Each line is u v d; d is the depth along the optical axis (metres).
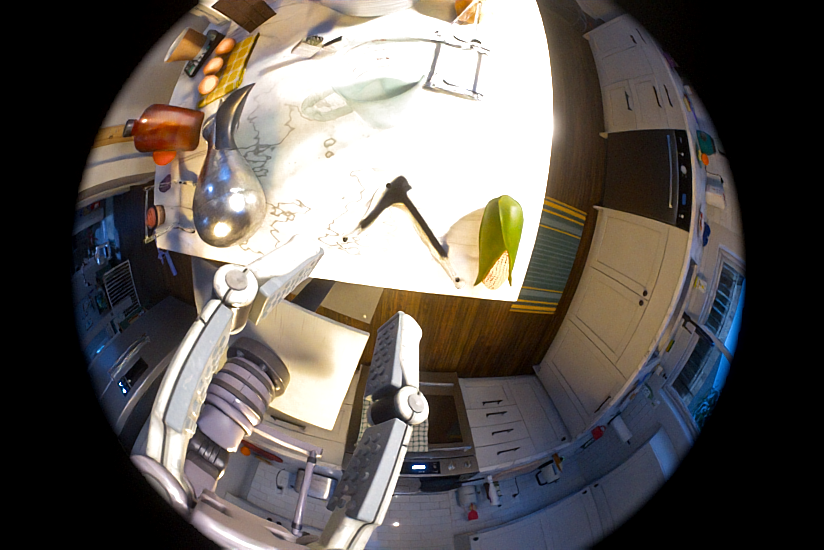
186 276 1.315
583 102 0.862
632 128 0.590
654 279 0.596
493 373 1.657
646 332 0.594
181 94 0.162
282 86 0.220
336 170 0.280
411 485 0.809
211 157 0.181
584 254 1.282
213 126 0.178
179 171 0.246
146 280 1.336
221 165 0.185
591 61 0.656
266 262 0.051
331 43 0.185
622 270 0.872
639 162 0.624
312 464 0.296
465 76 0.227
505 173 0.282
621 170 0.805
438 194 0.294
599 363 0.915
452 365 1.598
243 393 0.321
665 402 0.382
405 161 0.278
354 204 0.298
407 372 0.060
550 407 1.203
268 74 0.205
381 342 0.078
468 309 1.413
